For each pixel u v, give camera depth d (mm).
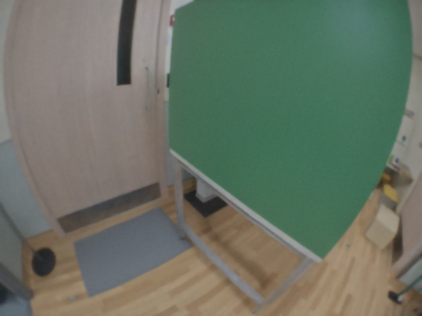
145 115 1222
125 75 2080
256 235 1389
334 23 220
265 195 502
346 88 260
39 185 792
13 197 621
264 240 1345
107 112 1009
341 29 216
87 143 990
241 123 498
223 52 463
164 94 1249
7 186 568
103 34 731
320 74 291
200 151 694
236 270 1092
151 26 909
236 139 531
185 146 774
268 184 483
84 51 707
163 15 903
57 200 933
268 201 499
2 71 315
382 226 1140
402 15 92
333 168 329
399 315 409
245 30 382
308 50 290
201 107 615
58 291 614
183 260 1127
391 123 207
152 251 1147
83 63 743
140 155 1337
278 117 403
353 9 172
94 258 965
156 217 1448
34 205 782
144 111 1202
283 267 1113
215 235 1364
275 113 406
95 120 971
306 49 292
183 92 675
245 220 1536
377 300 665
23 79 477
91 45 718
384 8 117
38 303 429
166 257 1121
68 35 573
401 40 127
